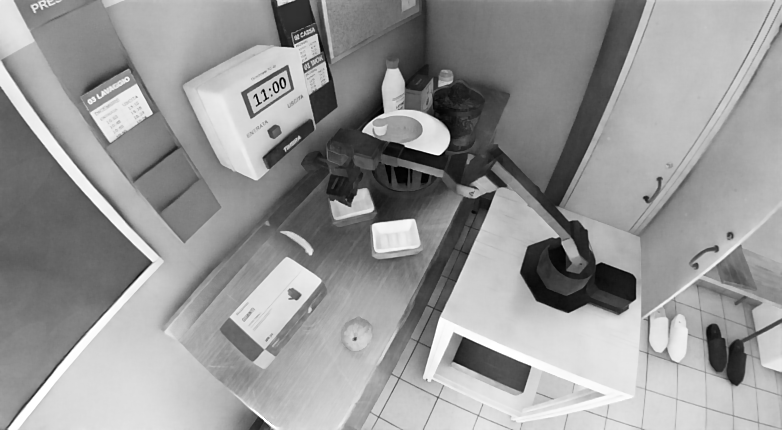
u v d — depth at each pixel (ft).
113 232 1.380
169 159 1.507
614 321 1.952
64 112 1.015
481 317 2.093
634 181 2.739
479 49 4.231
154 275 1.736
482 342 2.073
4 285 0.853
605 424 3.333
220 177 2.062
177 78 1.518
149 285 1.712
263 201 2.568
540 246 2.463
